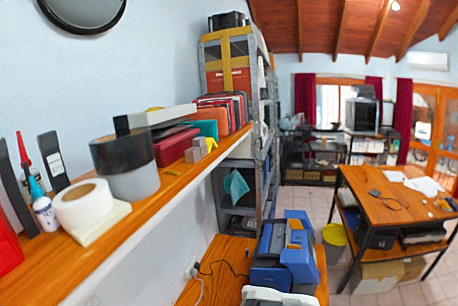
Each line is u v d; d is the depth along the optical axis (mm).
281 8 2120
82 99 333
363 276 990
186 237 803
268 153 1629
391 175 1354
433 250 711
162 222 637
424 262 836
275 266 575
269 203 1741
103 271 151
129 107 497
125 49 439
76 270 106
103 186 182
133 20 436
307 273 522
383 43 2122
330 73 2901
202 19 892
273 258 611
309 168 2999
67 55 261
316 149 2840
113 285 369
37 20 149
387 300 855
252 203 1147
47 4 145
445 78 1424
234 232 1315
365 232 1021
